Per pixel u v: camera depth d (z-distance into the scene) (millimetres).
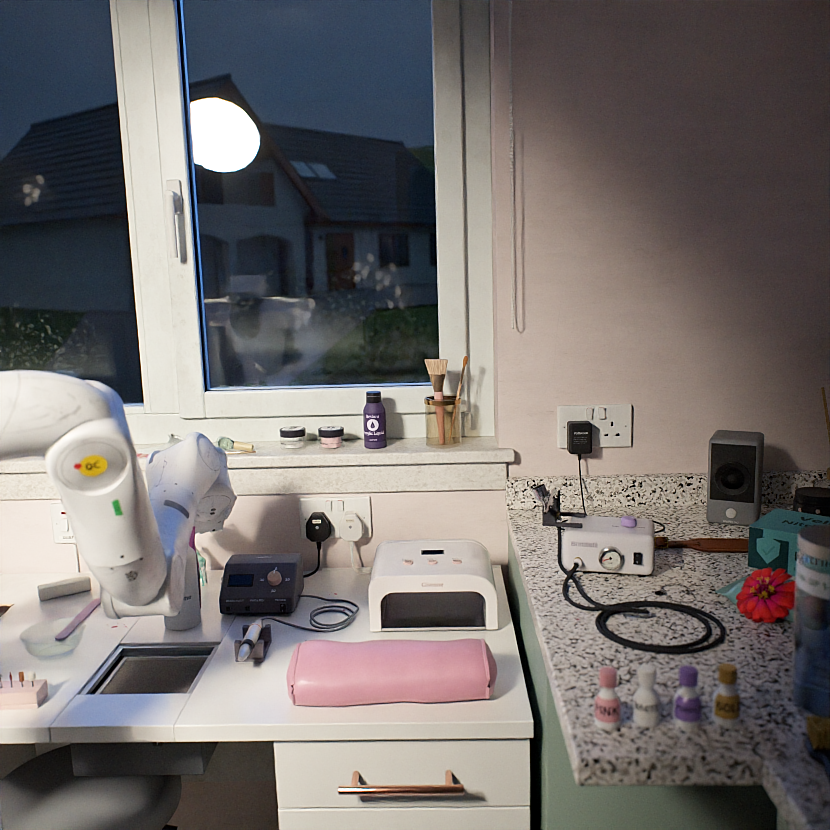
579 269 1646
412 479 1717
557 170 1614
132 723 1170
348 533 1715
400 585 1412
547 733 1130
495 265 1679
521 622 1462
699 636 1112
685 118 1591
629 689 982
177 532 1191
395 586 1413
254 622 1393
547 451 1711
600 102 1591
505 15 1569
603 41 1572
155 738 1166
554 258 1644
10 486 1745
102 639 1440
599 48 1574
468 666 1185
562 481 1688
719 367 1671
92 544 986
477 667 1185
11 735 1172
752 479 1526
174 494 1267
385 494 1737
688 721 892
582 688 987
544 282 1652
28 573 1791
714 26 1561
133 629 1476
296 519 1752
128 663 1401
